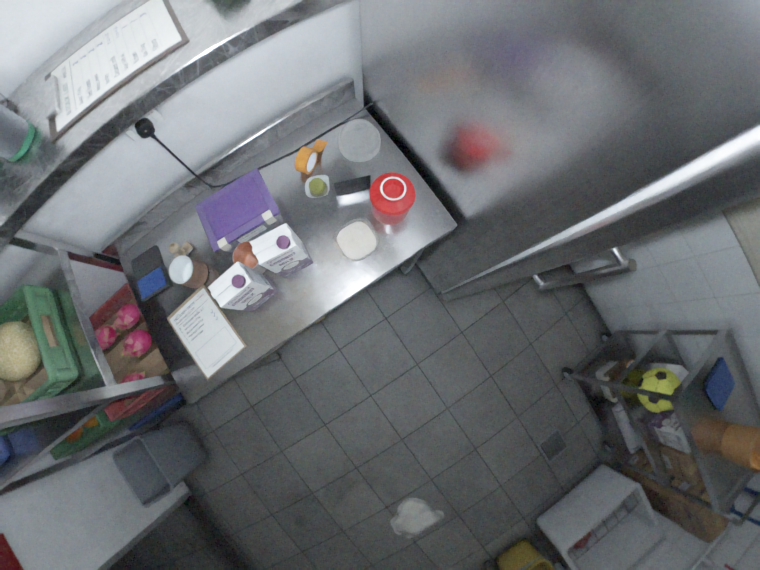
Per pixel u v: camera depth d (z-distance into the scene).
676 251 0.980
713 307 0.909
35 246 0.558
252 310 0.814
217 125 0.729
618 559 1.169
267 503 1.523
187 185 0.811
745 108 0.161
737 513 0.877
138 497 1.135
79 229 0.675
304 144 0.893
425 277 1.703
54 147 0.291
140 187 0.725
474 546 1.482
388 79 0.718
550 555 1.459
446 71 0.516
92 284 0.894
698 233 0.850
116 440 1.232
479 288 1.059
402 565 1.468
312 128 0.908
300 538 1.493
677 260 0.994
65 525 0.767
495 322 1.669
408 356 1.645
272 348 0.818
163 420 1.583
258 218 0.758
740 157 0.188
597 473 1.490
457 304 1.683
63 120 0.292
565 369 1.570
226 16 0.315
